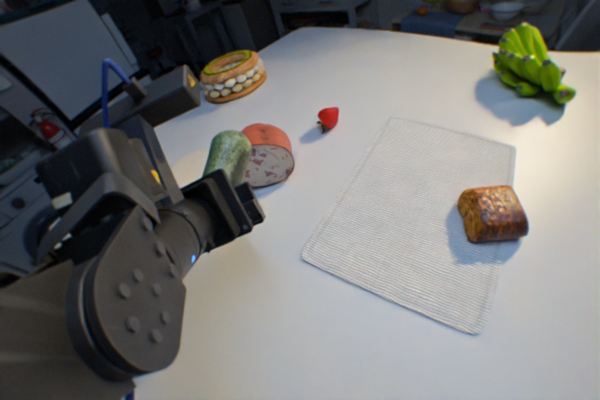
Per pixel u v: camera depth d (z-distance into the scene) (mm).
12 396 54
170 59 3871
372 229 371
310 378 274
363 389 254
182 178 497
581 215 299
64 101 1085
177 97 190
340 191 424
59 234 119
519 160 380
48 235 124
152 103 187
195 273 394
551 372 214
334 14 2242
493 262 297
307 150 504
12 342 58
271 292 350
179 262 171
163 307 117
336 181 442
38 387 60
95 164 126
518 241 305
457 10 1180
